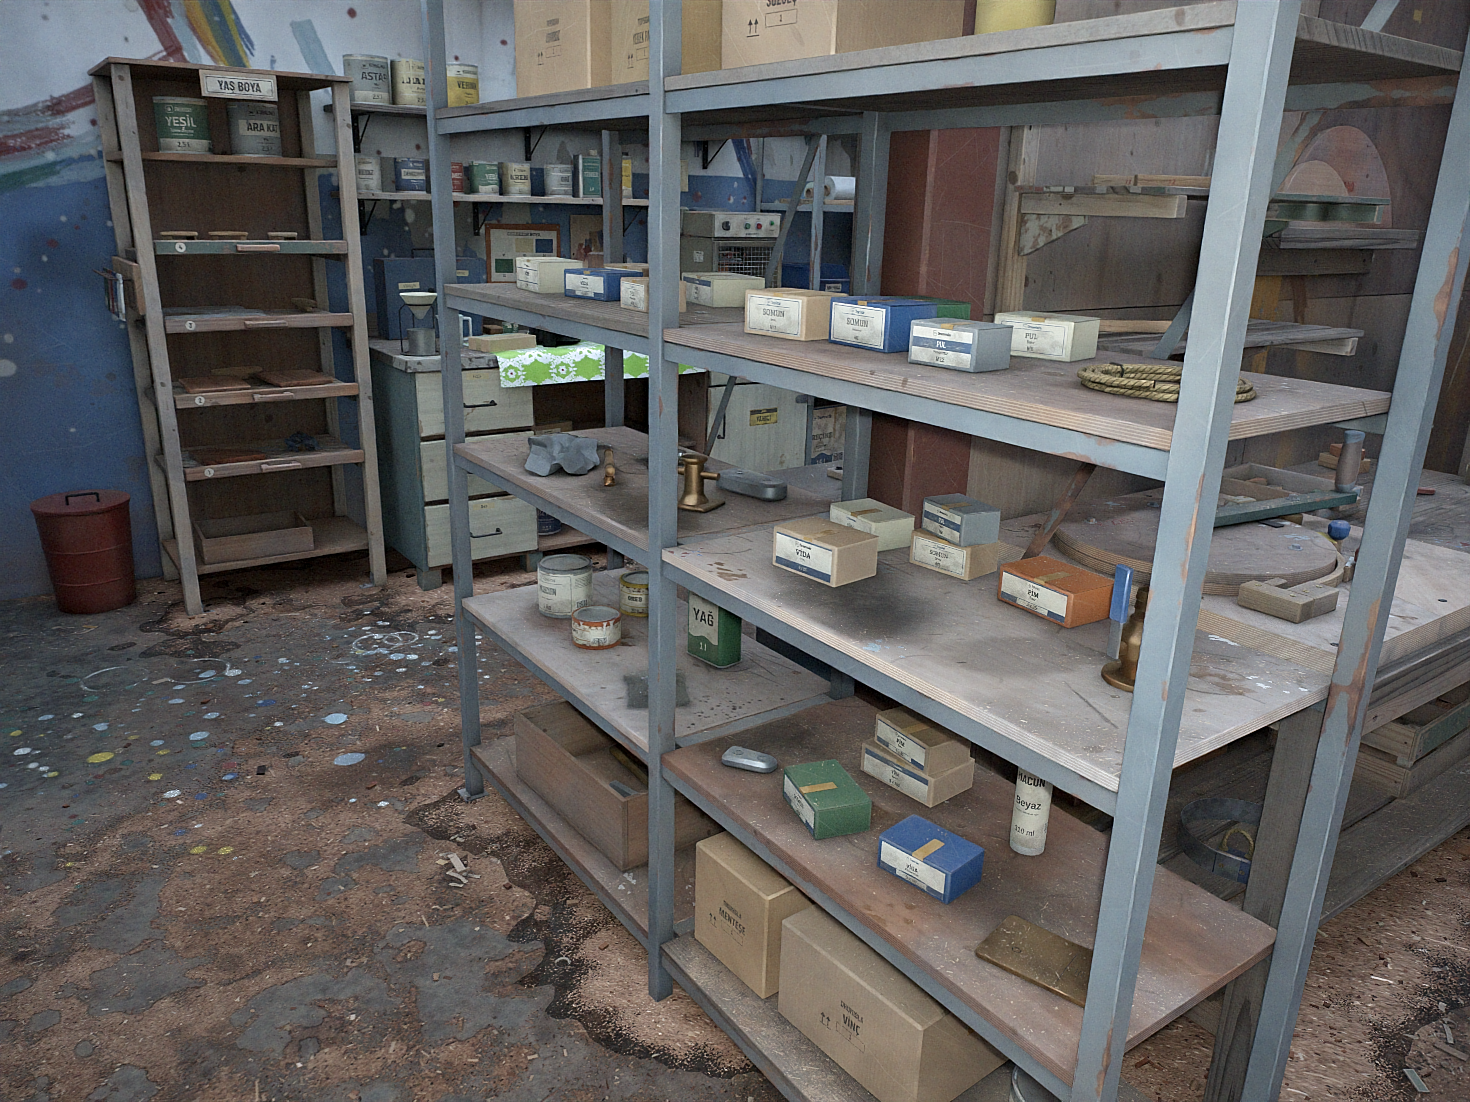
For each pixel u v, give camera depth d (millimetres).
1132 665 1238
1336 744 1268
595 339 1767
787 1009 1742
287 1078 1787
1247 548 1722
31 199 3540
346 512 4350
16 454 3705
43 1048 1833
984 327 1234
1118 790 1045
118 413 3852
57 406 3738
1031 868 1518
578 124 2204
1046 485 2147
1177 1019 1949
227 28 3731
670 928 1928
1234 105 846
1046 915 1417
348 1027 1900
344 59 3852
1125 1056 1860
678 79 1456
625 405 4977
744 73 1340
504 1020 1927
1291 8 818
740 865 1815
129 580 3778
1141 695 1004
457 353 2316
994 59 1034
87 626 3586
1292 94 1214
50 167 3546
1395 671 1461
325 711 3053
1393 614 1556
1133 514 1898
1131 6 1923
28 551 3803
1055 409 1037
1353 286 2642
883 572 1612
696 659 2180
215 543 3722
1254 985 1625
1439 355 1125
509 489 2155
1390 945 2176
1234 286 873
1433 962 2143
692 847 2214
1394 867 2035
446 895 2267
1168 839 2107
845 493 1922
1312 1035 1919
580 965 2071
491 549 4044
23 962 2034
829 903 1480
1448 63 1046
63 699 3079
